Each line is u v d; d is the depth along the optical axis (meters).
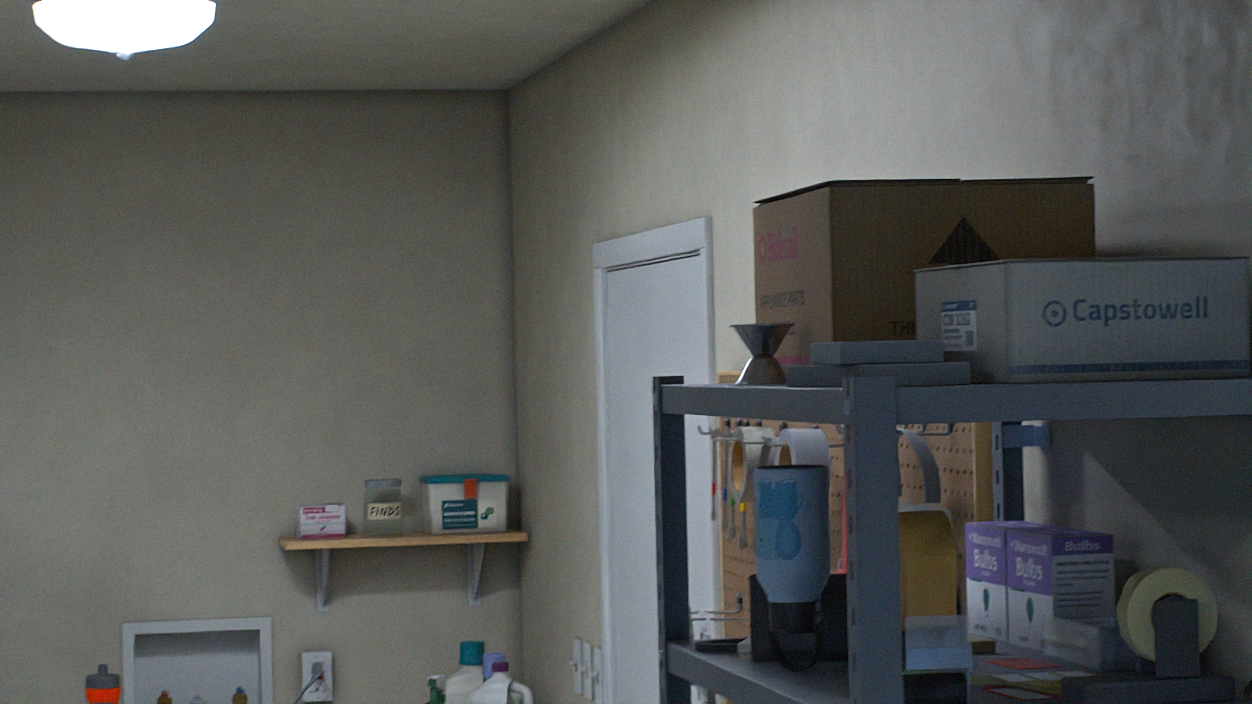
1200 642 2.478
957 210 2.786
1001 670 2.750
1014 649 2.940
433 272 6.770
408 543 6.551
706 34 4.761
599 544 5.796
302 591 6.701
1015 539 2.982
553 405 6.290
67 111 6.605
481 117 6.797
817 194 2.811
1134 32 2.895
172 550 6.642
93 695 6.036
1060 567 2.882
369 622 6.732
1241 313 2.505
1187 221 2.771
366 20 5.373
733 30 4.574
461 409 6.780
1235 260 2.504
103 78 6.326
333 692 6.713
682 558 3.125
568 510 6.136
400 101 6.759
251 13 5.226
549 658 6.414
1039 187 2.800
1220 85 2.686
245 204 6.684
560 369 6.194
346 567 6.722
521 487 6.745
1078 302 2.467
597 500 5.806
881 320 2.772
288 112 6.706
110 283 6.620
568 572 6.153
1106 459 2.998
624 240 5.405
